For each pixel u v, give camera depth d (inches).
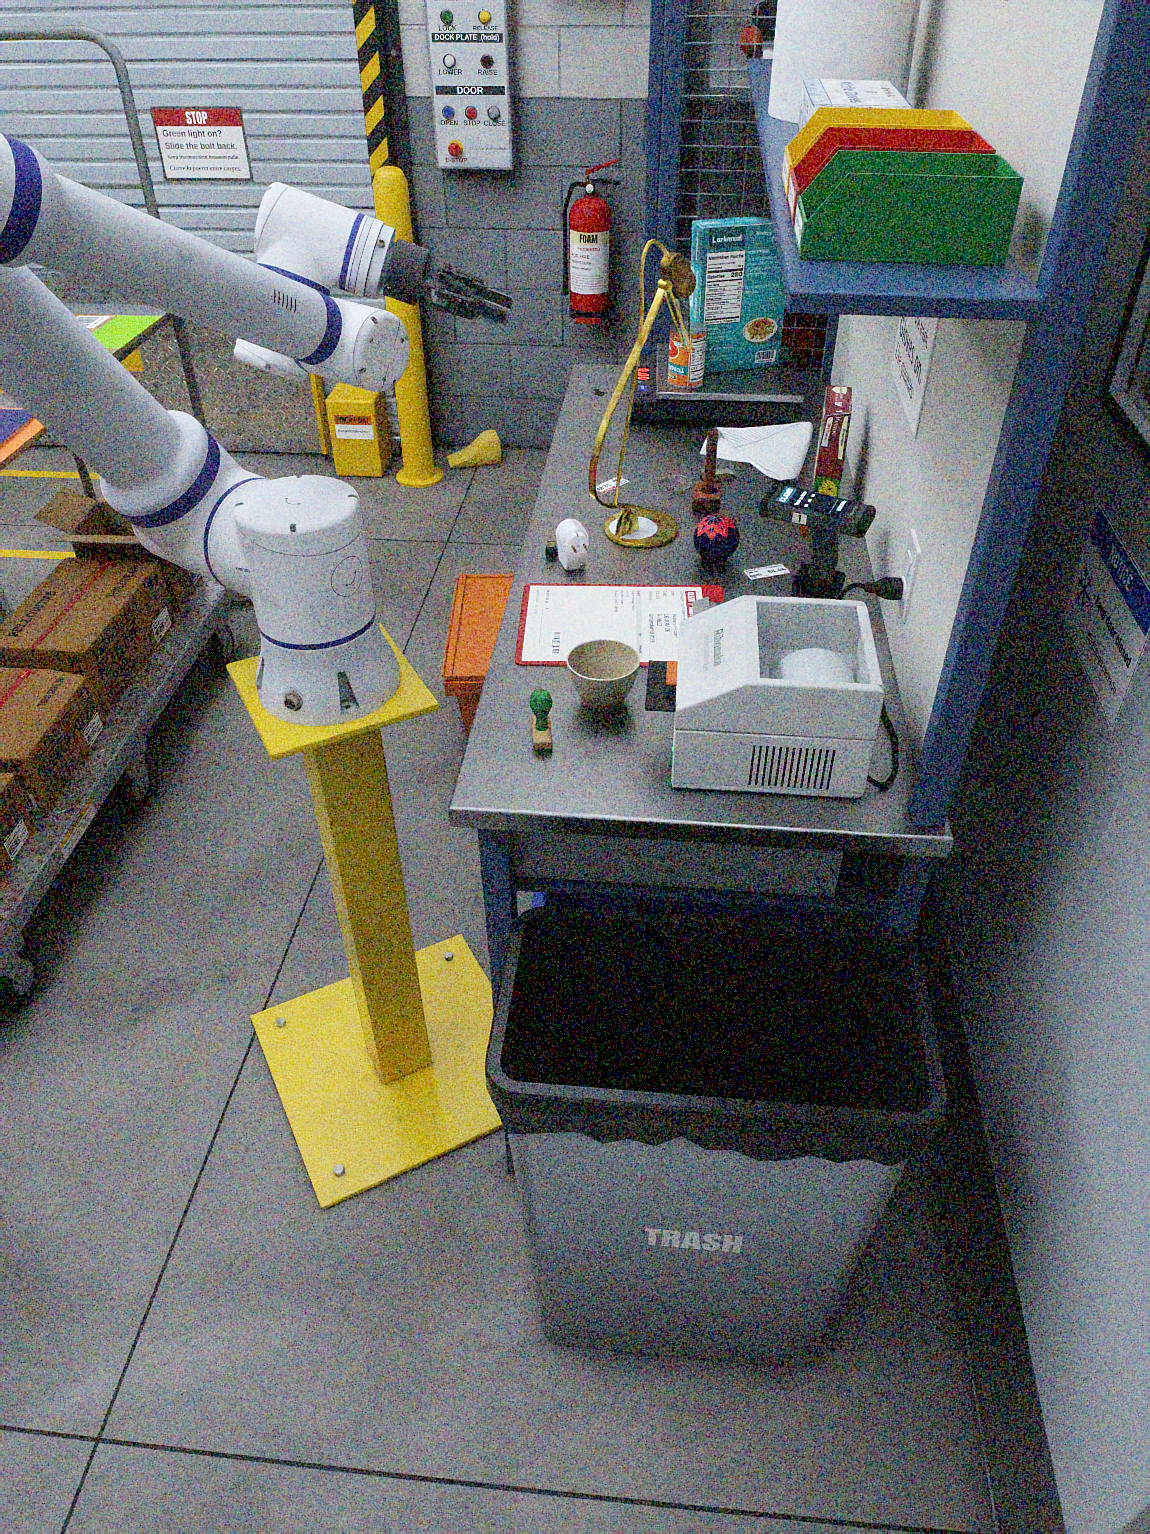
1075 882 54.20
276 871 99.57
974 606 44.42
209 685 122.01
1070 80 37.49
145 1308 69.33
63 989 89.15
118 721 100.81
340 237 55.43
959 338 51.36
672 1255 57.45
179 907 96.16
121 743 98.47
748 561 71.88
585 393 94.55
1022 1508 55.37
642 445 86.12
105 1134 78.94
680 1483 61.71
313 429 165.76
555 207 148.01
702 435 87.59
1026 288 37.57
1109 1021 49.11
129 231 42.38
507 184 146.72
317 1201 75.00
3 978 84.75
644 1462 62.56
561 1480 61.86
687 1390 65.57
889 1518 60.27
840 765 52.36
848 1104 61.67
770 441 85.25
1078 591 55.96
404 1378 66.13
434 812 105.67
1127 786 48.74
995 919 66.69
